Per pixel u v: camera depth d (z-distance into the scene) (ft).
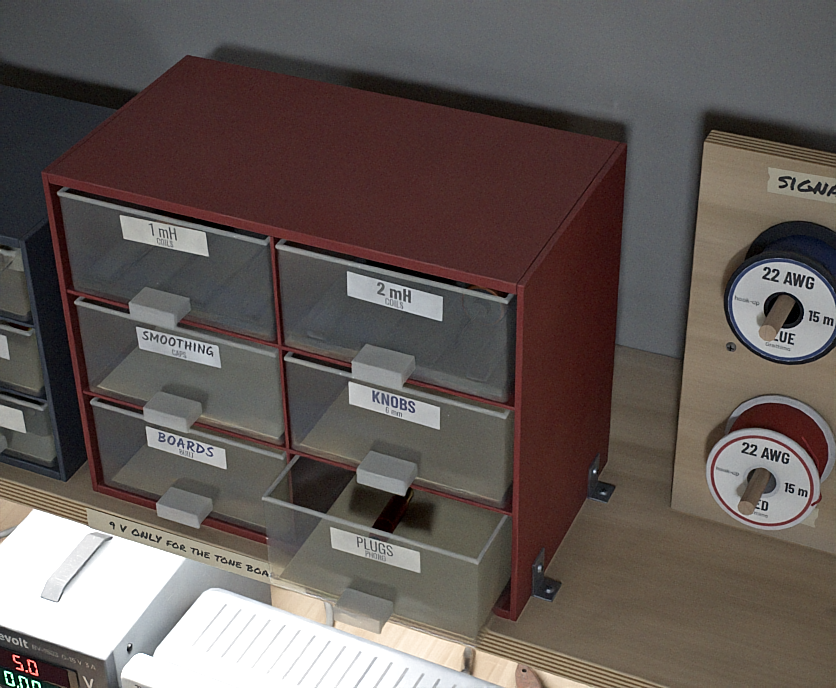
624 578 3.174
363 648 3.709
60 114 3.480
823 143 3.310
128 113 3.145
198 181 2.942
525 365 2.771
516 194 2.891
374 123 3.101
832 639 3.041
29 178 3.273
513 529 2.962
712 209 2.925
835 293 2.748
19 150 3.362
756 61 3.277
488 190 2.903
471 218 2.831
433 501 3.306
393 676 3.642
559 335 2.912
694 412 3.176
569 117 3.520
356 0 3.585
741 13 3.237
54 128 3.432
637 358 3.730
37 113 3.485
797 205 2.852
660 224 3.566
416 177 2.942
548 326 2.840
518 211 2.847
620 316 3.737
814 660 3.001
